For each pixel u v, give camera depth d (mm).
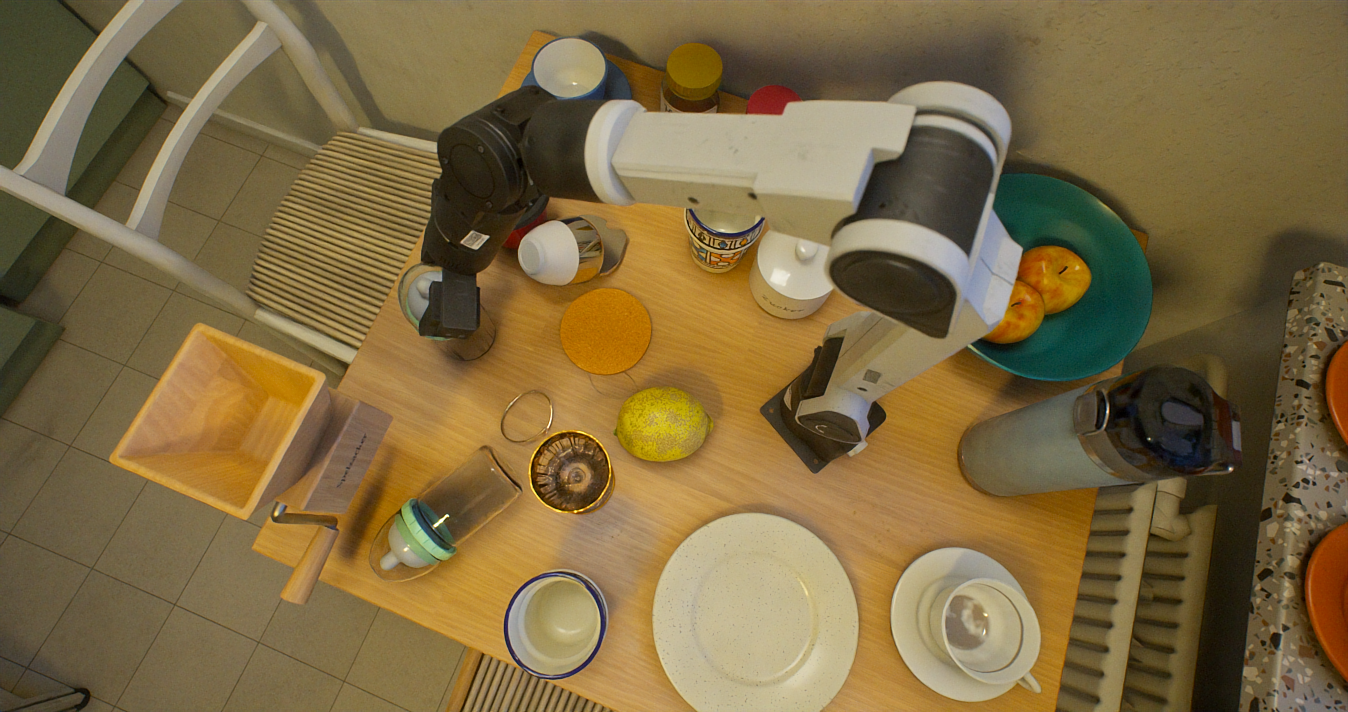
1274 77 553
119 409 1434
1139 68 587
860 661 616
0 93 1284
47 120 741
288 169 1604
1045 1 562
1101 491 786
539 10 817
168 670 1287
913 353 390
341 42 1069
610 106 343
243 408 461
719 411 684
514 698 886
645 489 661
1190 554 697
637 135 343
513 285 723
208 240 1549
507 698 882
